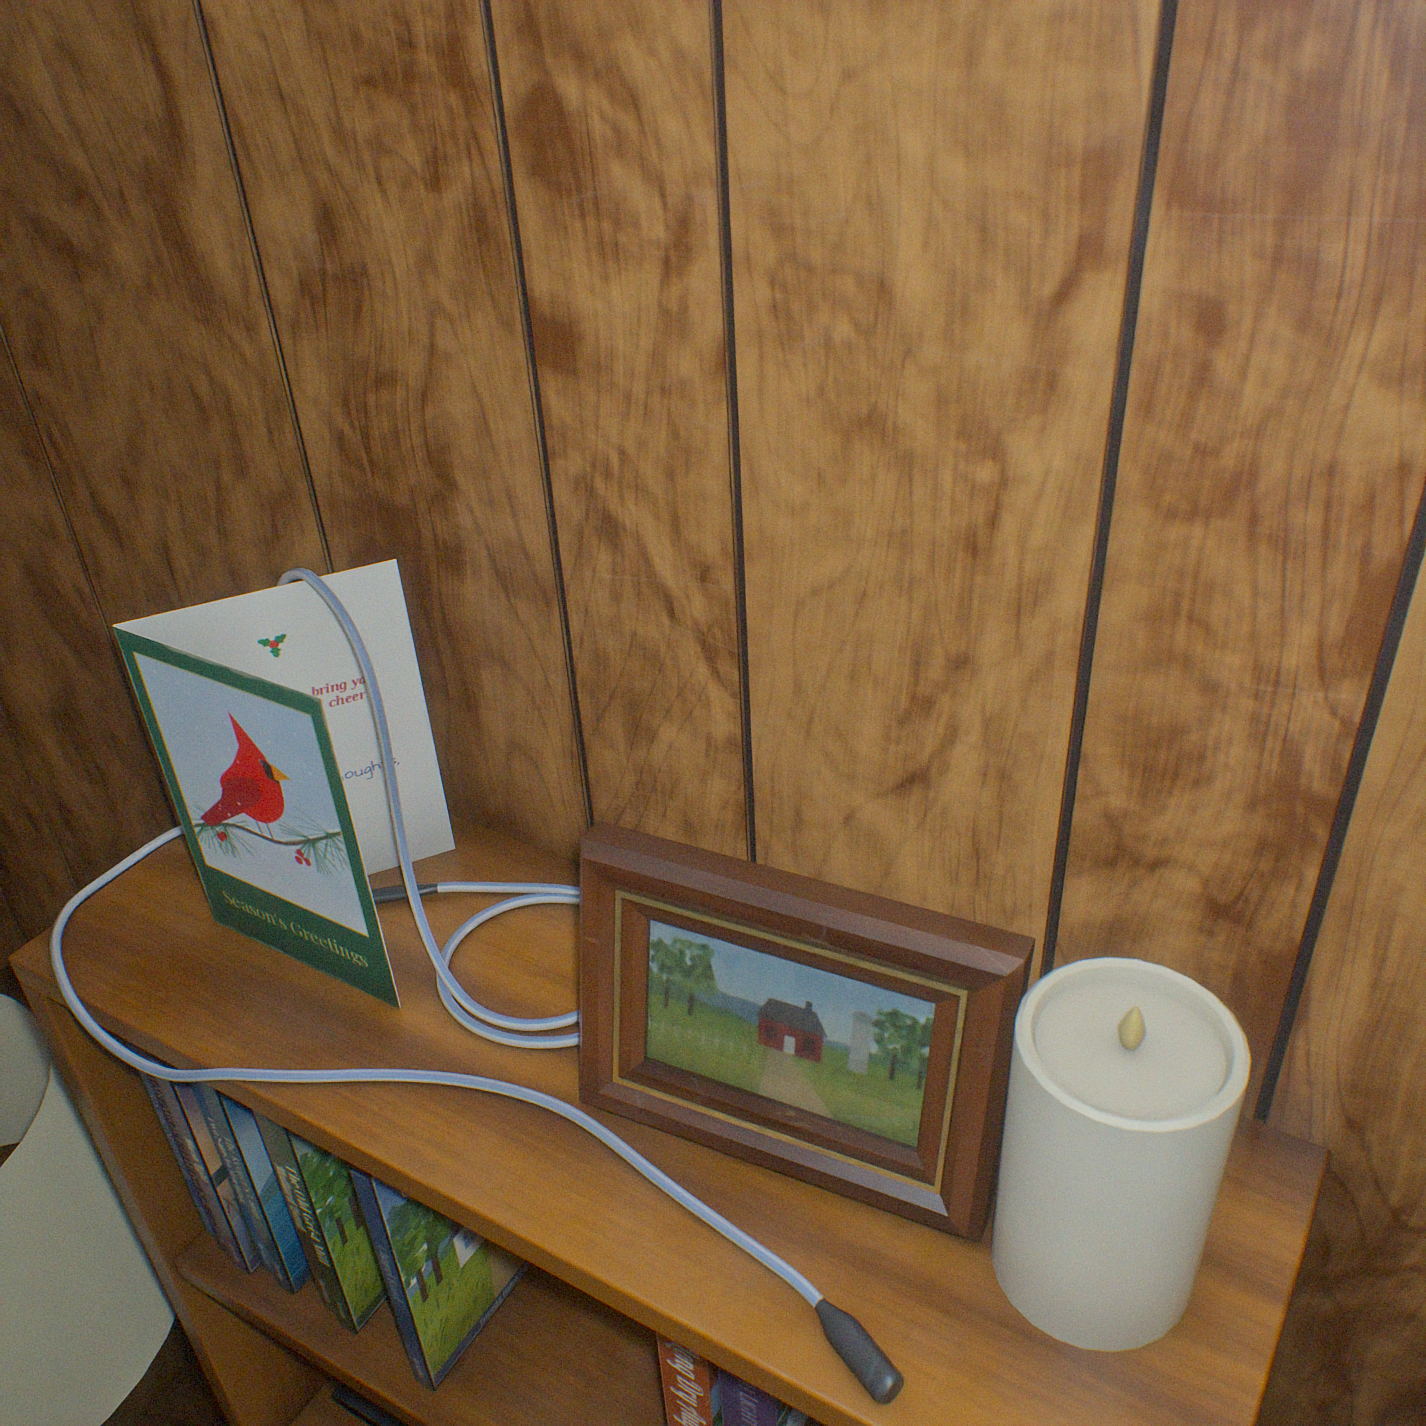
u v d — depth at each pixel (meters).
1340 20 0.361
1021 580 0.500
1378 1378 0.618
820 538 0.537
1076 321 0.439
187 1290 0.852
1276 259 0.399
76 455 0.781
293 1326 0.792
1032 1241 0.484
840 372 0.494
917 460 0.496
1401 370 0.397
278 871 0.644
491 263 0.552
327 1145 0.603
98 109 0.624
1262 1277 0.518
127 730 0.922
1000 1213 0.507
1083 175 0.415
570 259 0.530
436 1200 0.573
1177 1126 0.427
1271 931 0.522
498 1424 0.740
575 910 0.702
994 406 0.470
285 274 0.617
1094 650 0.499
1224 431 0.433
